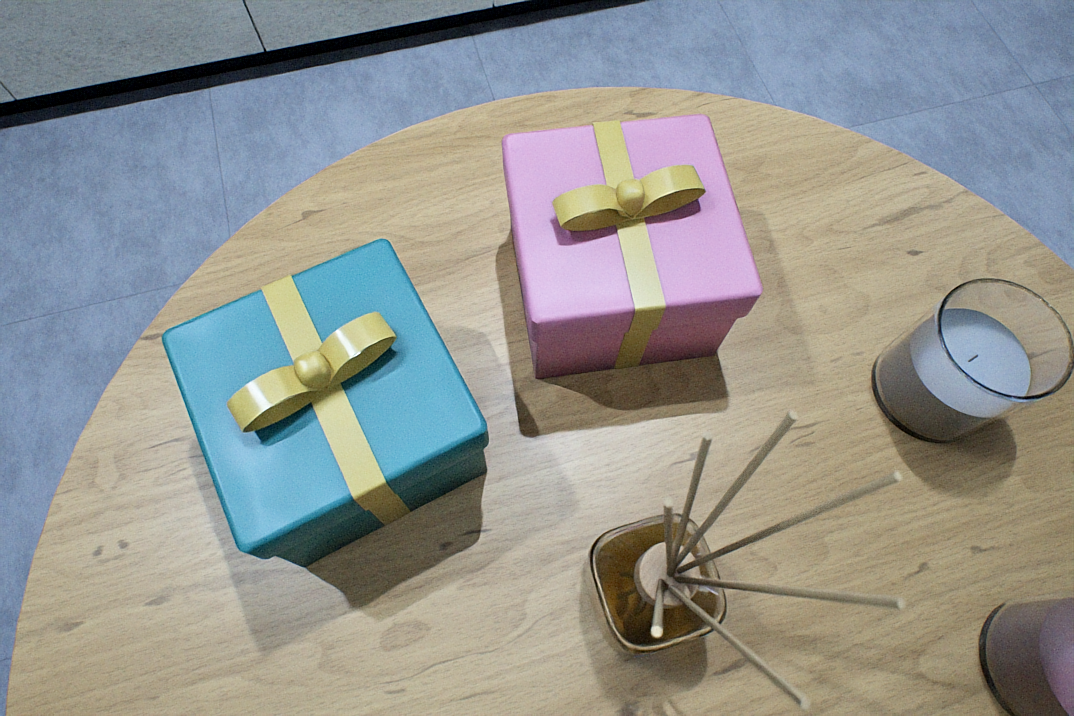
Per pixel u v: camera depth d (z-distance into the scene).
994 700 0.418
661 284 0.413
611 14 1.666
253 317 0.400
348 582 0.438
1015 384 0.441
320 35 1.486
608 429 0.481
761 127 0.590
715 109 0.597
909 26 1.668
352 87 1.561
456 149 0.575
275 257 0.531
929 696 0.418
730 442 0.479
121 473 0.463
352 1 1.437
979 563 0.450
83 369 1.281
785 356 0.505
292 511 0.356
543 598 0.436
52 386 1.267
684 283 0.414
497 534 0.451
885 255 0.541
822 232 0.549
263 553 0.362
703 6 1.683
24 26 1.291
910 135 1.536
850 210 0.558
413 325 0.399
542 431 0.480
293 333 0.395
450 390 0.384
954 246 0.546
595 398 0.490
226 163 1.472
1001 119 1.559
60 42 1.338
